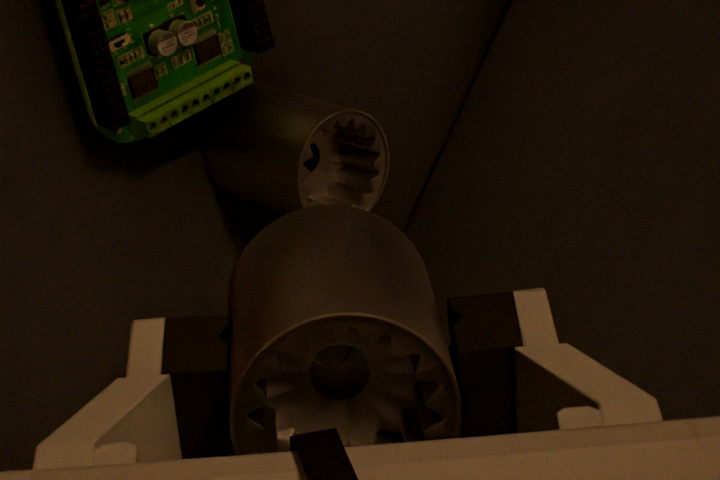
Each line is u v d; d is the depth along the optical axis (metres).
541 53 0.557
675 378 0.481
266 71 0.520
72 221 0.488
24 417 0.491
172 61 0.484
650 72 0.527
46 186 0.480
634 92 0.528
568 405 0.255
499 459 0.226
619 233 0.512
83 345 0.499
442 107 0.568
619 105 0.530
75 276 0.492
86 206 0.490
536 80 0.554
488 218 0.545
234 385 0.252
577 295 0.513
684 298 0.489
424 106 0.563
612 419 0.244
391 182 0.560
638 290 0.500
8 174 0.471
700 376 0.476
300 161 0.480
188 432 0.268
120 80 0.475
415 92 0.559
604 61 0.540
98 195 0.491
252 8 0.487
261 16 0.492
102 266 0.497
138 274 0.506
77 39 0.460
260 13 0.489
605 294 0.507
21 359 0.486
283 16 0.519
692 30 0.523
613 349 0.498
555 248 0.525
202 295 0.522
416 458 0.227
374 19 0.542
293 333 0.250
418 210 0.565
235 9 0.491
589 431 0.231
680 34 0.525
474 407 0.268
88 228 0.492
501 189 0.547
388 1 0.544
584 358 0.258
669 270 0.496
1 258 0.476
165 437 0.264
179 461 0.231
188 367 0.264
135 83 0.476
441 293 0.546
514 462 0.225
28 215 0.478
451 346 0.283
